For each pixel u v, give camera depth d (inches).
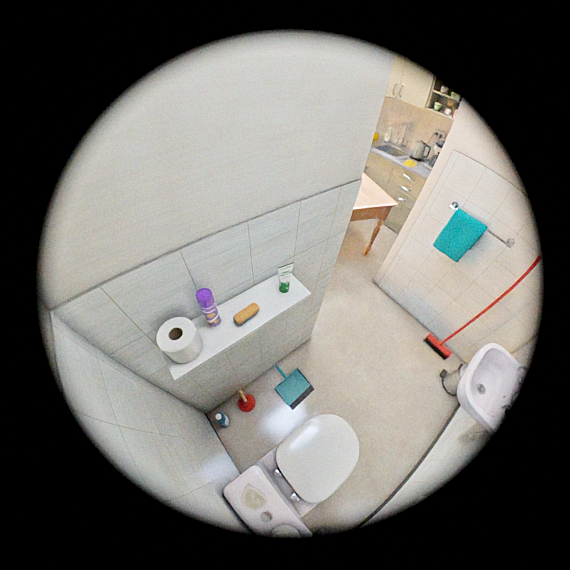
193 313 29.07
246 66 14.15
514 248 49.07
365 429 62.29
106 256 17.08
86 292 17.51
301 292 33.76
